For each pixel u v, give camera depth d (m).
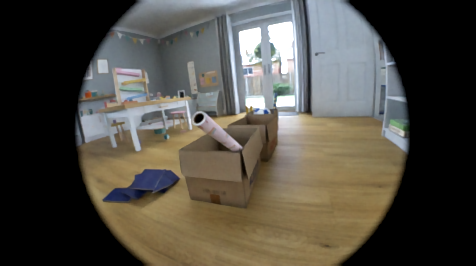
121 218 0.570
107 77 2.677
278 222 0.532
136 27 3.020
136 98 1.588
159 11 2.608
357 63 1.930
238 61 3.445
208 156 0.593
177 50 3.727
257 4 2.770
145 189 0.702
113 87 2.823
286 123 2.126
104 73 2.588
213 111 3.821
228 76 3.235
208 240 0.478
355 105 2.084
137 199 0.703
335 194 0.635
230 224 0.543
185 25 3.419
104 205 0.644
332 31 1.929
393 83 1.089
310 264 0.359
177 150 1.414
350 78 2.017
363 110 2.056
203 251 0.437
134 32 3.119
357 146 1.108
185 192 0.762
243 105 3.700
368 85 1.941
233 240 0.474
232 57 3.167
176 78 3.973
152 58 3.713
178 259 0.406
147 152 1.423
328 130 1.606
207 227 0.535
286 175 0.839
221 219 0.571
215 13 3.066
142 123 3.208
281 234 0.479
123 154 1.413
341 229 0.455
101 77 2.552
